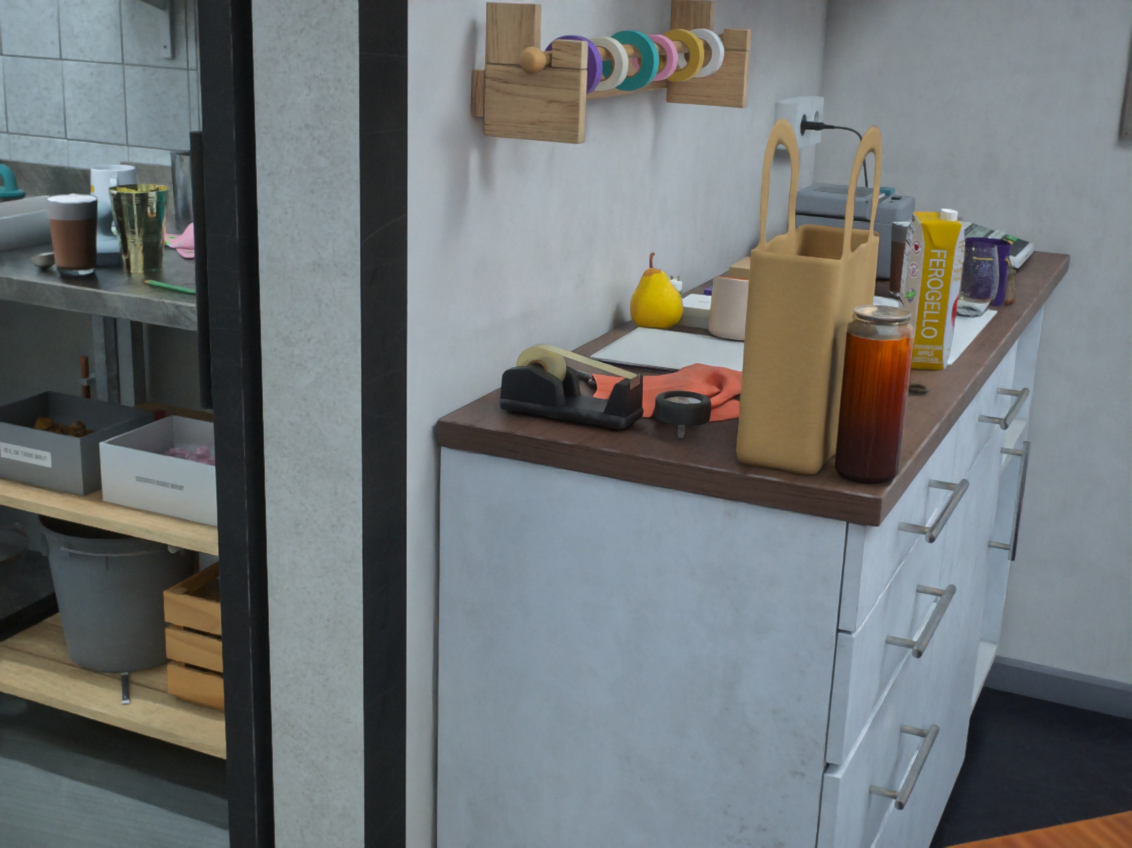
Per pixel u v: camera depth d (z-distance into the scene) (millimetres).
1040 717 2870
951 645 2141
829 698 1493
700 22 2003
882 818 1803
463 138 1574
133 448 2424
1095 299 2715
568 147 1821
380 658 1584
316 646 1572
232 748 1650
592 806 1651
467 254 1623
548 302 1838
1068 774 2667
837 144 2845
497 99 1561
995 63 2685
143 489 2336
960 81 2719
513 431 1566
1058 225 2709
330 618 1554
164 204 2252
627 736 1607
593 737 1627
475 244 1636
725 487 1474
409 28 1441
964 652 2295
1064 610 2888
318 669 1579
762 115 2521
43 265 2262
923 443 1577
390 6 1404
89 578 2480
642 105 2020
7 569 2861
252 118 1459
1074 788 2621
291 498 1535
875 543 1487
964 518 2059
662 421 1619
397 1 1414
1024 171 2711
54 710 2764
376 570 1547
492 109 1566
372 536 1528
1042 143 2685
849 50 2790
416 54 1460
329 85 1389
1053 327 2760
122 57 2774
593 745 1629
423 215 1522
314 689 1589
